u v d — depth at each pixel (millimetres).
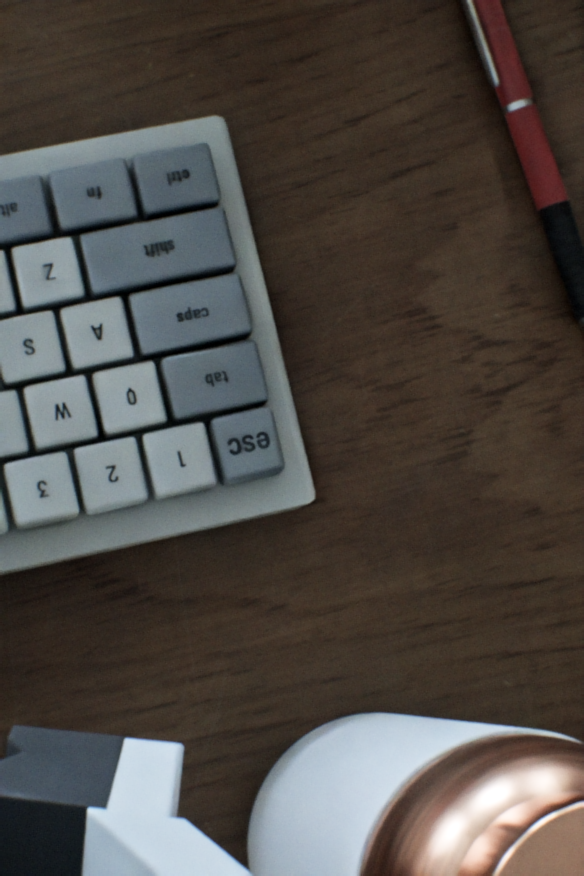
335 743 512
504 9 597
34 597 552
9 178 551
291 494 546
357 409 574
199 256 545
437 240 585
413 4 593
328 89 585
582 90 598
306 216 579
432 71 591
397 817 401
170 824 150
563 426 584
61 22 573
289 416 550
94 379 535
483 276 586
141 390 536
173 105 576
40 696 549
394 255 582
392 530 571
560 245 582
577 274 581
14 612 550
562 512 581
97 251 541
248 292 555
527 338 586
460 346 582
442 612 571
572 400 586
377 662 566
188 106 577
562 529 580
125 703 553
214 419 538
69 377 535
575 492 582
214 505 542
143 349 538
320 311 576
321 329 575
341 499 570
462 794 388
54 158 554
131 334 547
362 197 582
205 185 549
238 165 577
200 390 538
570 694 574
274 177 579
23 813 152
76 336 536
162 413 535
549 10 600
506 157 591
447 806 388
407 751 439
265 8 584
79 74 572
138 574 558
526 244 589
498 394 582
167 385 538
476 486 577
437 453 577
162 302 541
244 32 582
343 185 582
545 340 586
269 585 563
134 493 530
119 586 556
